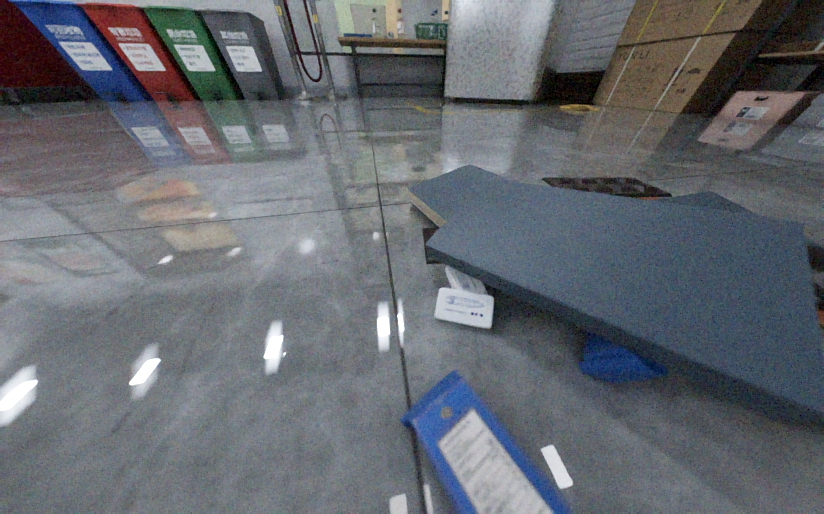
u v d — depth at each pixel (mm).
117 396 120
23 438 106
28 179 382
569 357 137
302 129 774
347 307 167
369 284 186
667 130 767
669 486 94
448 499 91
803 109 867
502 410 115
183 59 1691
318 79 2023
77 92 1862
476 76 1555
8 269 200
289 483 94
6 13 1507
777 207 300
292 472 97
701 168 434
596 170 424
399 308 167
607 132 736
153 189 347
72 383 125
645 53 1277
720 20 995
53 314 162
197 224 263
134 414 114
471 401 101
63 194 332
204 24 1627
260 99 1950
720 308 93
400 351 140
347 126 826
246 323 156
